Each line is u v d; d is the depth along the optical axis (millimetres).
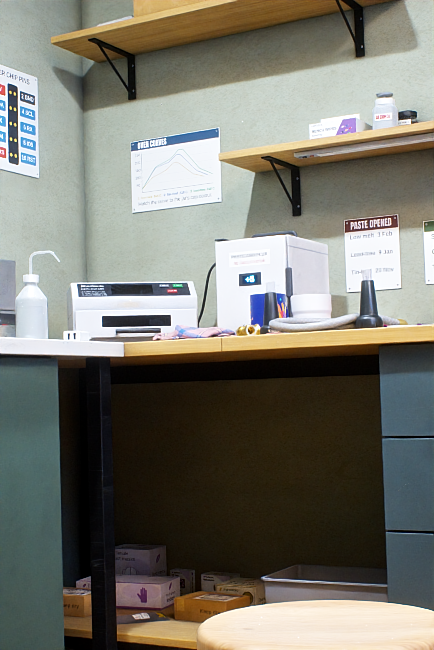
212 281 3095
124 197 3255
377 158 2864
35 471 2193
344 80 2919
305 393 2939
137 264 3222
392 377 2161
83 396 3194
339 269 2905
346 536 2865
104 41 3118
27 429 2179
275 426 2979
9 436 2132
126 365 3087
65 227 3234
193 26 3014
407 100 2830
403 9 2844
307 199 2959
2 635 2080
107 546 2394
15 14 3088
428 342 2145
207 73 3130
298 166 2964
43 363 2234
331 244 2919
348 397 2878
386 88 2859
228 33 3082
